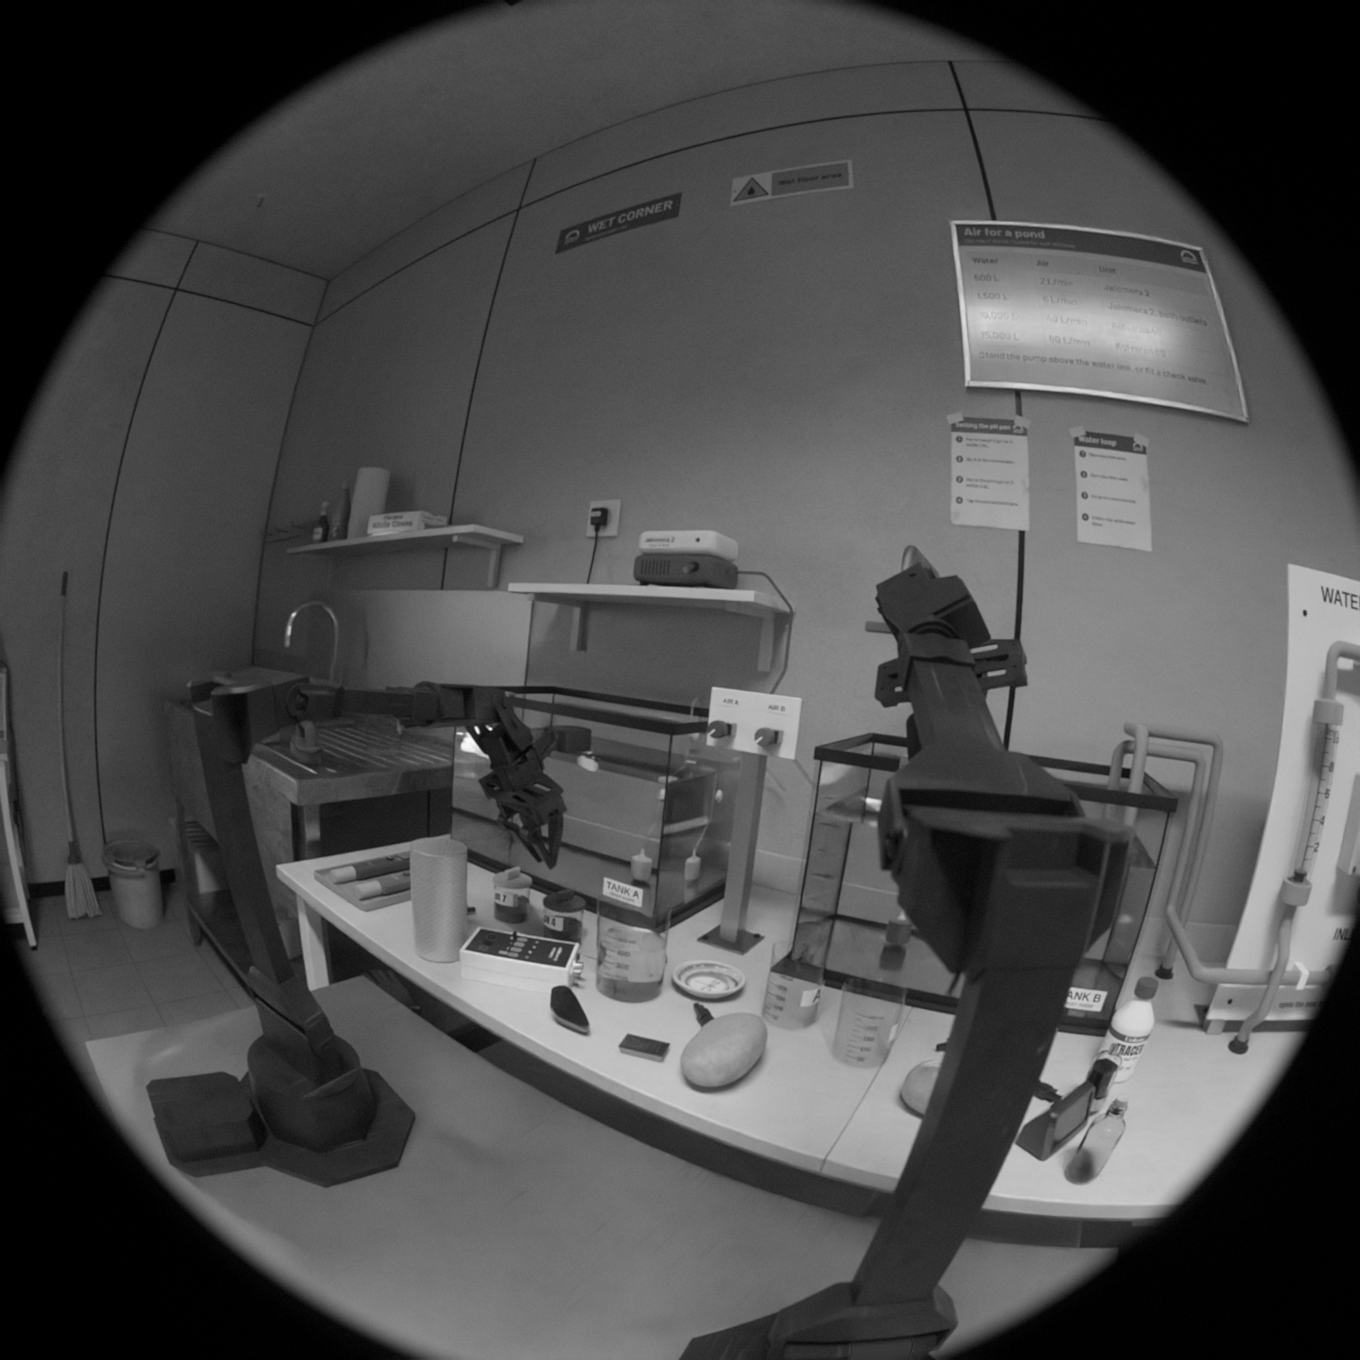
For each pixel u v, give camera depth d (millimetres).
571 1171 496
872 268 1117
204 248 1703
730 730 944
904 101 1013
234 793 402
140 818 2004
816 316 1188
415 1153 471
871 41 929
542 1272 350
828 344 1179
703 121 1311
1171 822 863
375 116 1247
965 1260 350
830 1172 469
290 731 1544
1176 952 759
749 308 1266
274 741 1366
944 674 384
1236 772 793
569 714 1076
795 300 1210
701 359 1329
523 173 1675
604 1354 263
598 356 1476
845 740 984
